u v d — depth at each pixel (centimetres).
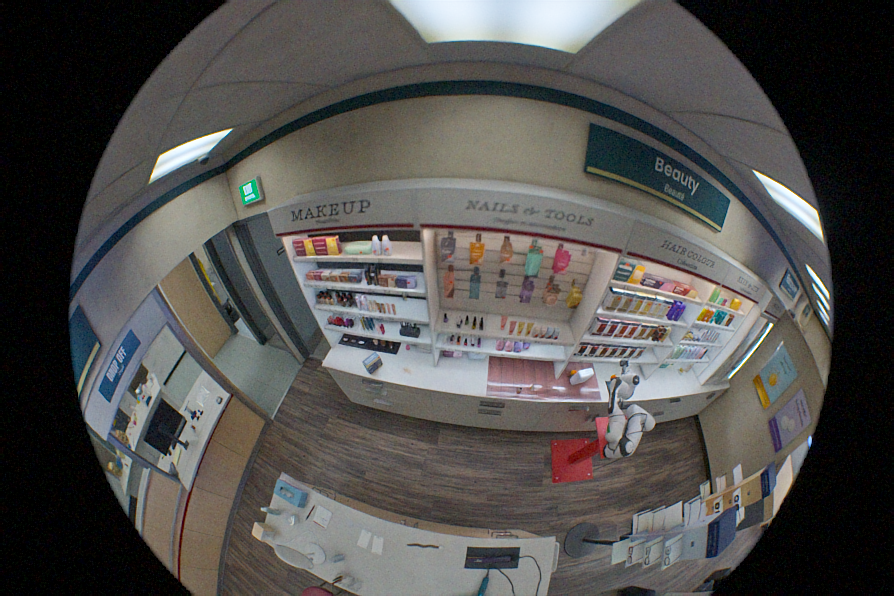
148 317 50.8
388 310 147.1
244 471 135.2
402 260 116.1
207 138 43.4
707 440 124.8
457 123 83.4
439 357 182.3
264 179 108.2
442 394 167.4
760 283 48.6
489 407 171.6
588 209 75.1
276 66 25.5
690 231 82.4
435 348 162.1
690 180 60.9
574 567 86.3
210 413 110.6
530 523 134.6
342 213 94.7
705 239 79.7
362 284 136.8
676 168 61.4
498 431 212.2
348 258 120.3
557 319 152.5
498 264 130.2
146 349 49.7
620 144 68.0
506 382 163.1
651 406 148.2
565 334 142.8
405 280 127.7
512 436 206.8
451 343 159.5
